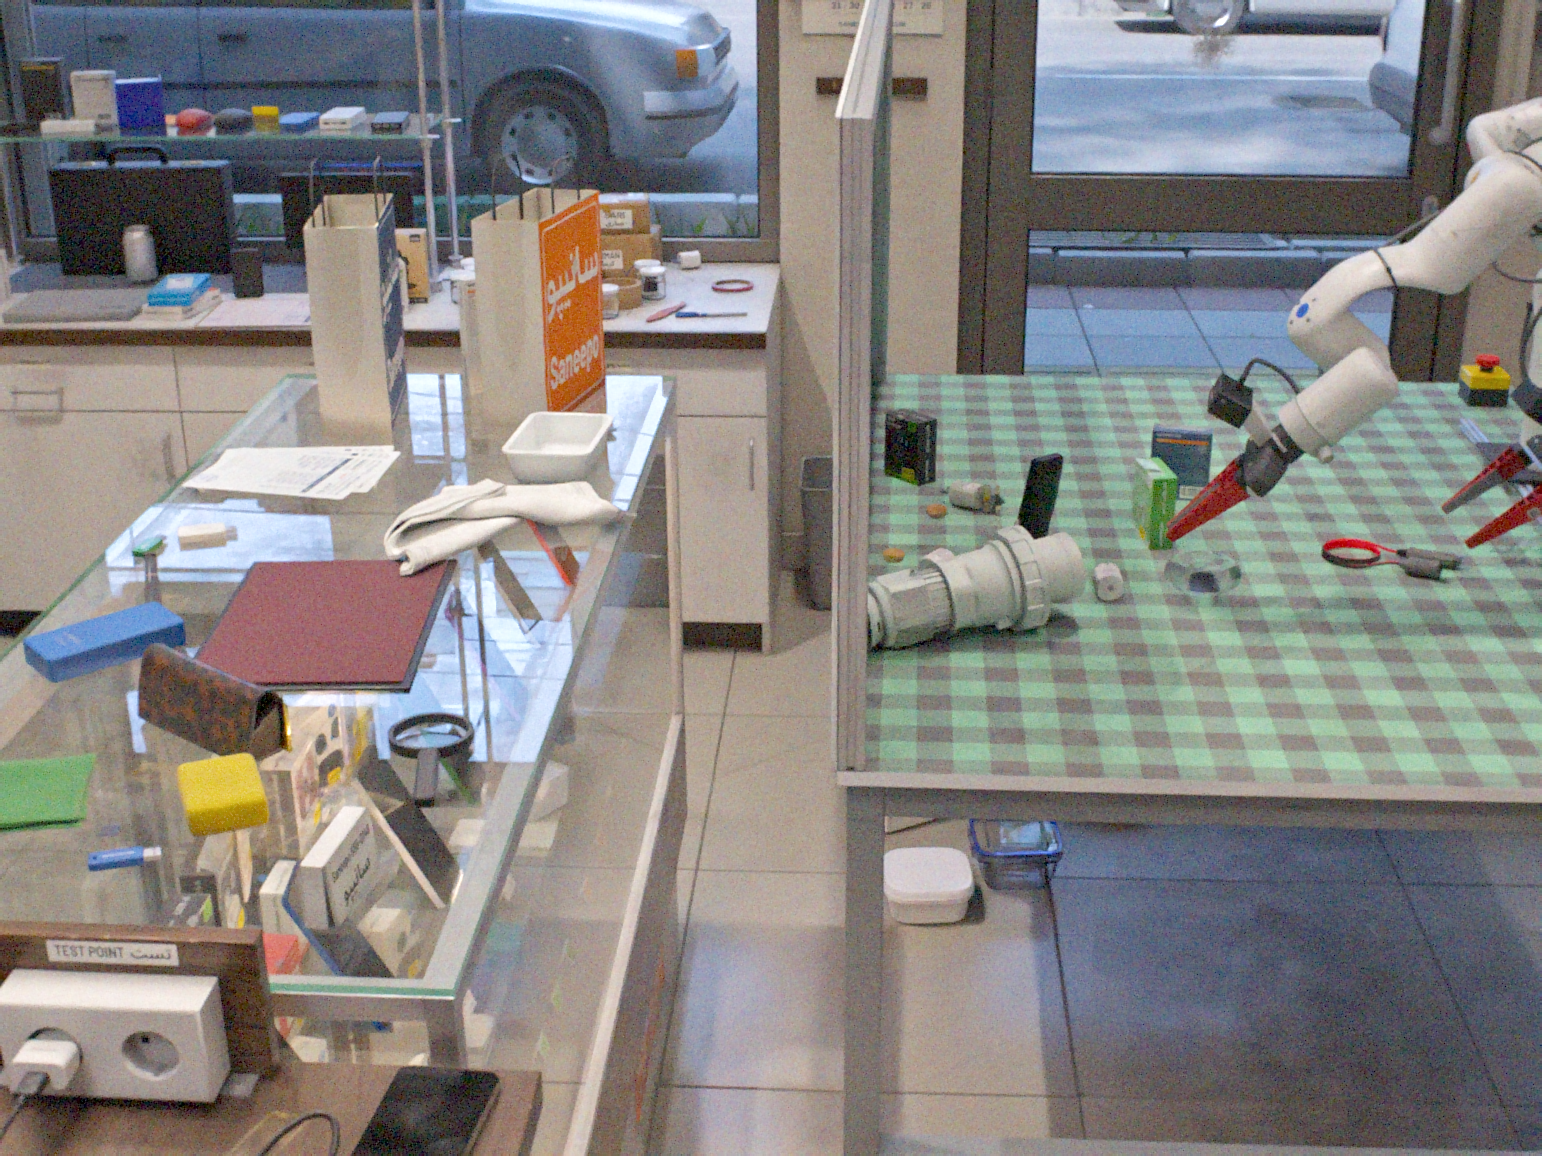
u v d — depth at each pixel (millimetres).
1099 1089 2723
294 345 3870
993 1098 2706
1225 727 2148
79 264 4307
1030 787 2050
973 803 2074
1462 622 2415
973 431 3151
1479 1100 2685
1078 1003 2919
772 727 3796
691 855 3338
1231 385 2345
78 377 3944
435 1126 1241
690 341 3822
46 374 3945
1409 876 3251
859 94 1981
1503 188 2218
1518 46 4033
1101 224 4305
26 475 4032
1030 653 2337
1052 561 2359
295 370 3912
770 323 3959
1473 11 4090
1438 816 2041
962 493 2797
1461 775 2037
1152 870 3280
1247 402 2322
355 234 2374
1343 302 2278
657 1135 2634
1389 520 2756
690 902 3199
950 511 2801
